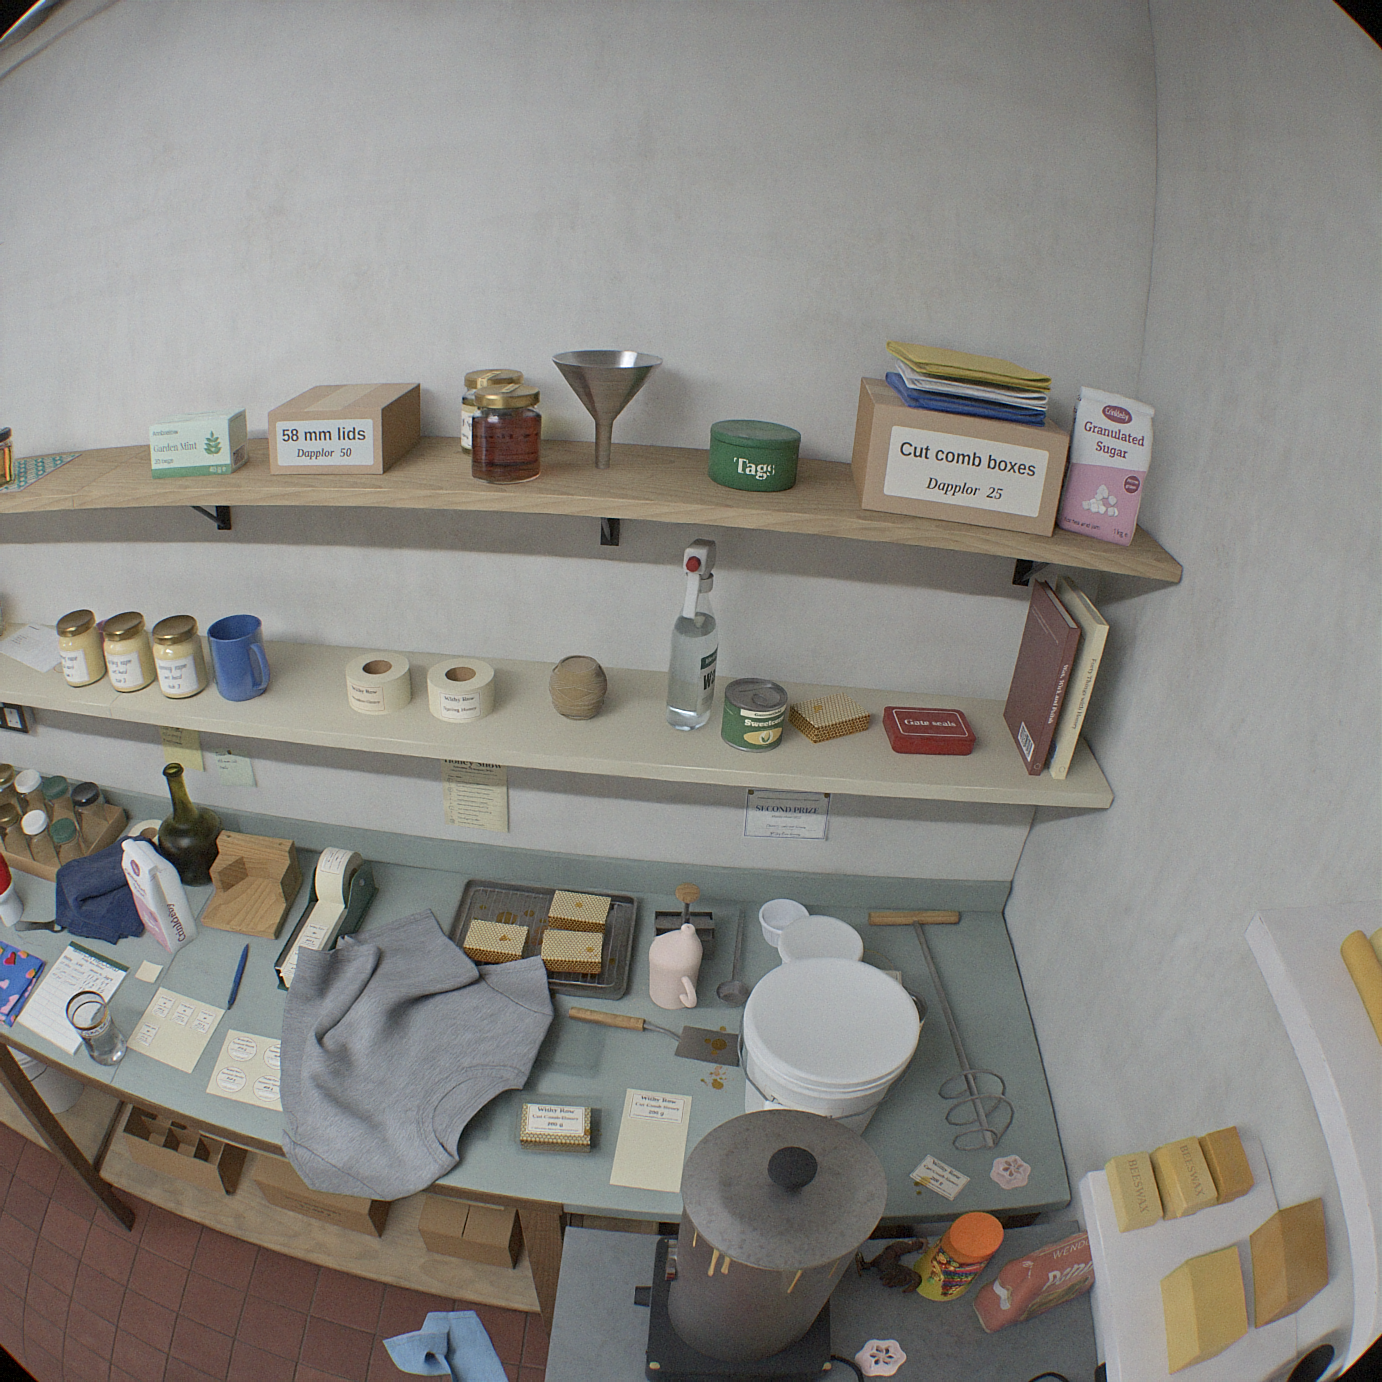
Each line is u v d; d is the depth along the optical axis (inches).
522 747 44.16
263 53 34.11
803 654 51.07
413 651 52.04
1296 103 20.45
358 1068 43.57
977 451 36.83
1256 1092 25.52
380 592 50.30
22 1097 46.33
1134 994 38.08
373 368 44.02
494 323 42.84
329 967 47.92
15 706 54.00
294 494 37.84
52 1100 58.79
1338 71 15.53
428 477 39.20
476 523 48.13
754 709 43.96
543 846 58.43
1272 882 27.98
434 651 51.98
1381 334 20.23
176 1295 52.90
